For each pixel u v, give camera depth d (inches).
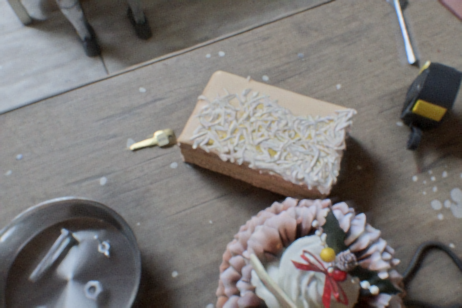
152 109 19.06
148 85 19.71
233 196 16.97
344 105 19.07
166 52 66.19
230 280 12.70
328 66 20.17
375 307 11.40
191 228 16.35
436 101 16.31
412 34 21.08
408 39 20.61
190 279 15.43
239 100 16.84
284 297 10.83
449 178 17.29
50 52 66.31
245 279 12.46
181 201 16.89
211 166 17.18
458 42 20.81
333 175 15.12
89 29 66.58
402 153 17.86
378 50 20.60
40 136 18.42
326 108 16.66
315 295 10.55
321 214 12.83
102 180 17.38
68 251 15.51
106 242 15.65
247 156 15.43
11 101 61.87
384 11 21.86
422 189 17.07
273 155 15.59
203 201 16.88
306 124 16.24
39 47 66.83
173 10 70.54
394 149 17.96
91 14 70.20
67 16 59.13
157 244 16.06
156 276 15.50
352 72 19.97
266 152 15.58
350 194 16.98
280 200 16.87
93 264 15.27
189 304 15.02
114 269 15.18
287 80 19.79
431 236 16.13
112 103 19.23
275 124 16.25
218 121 16.36
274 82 19.75
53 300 14.69
